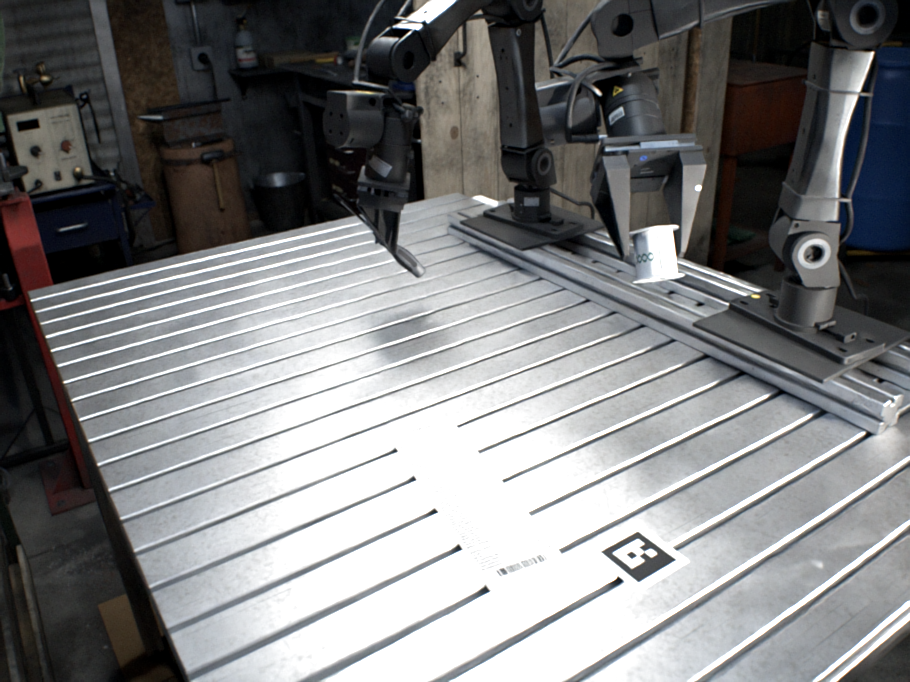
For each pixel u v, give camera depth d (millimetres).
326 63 3734
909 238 3395
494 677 599
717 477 804
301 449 884
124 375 1061
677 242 837
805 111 883
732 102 2949
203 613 673
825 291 935
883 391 859
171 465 868
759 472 808
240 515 785
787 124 3126
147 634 1688
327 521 771
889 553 691
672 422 898
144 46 3903
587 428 894
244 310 1236
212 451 889
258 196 4278
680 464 826
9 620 1164
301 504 796
